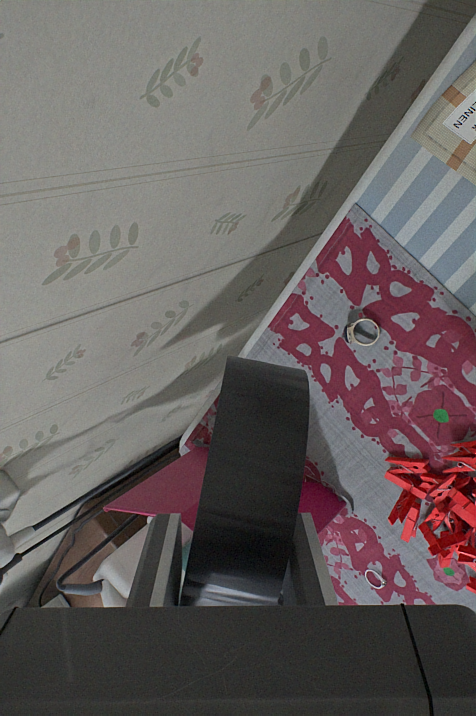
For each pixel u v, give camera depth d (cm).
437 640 10.6
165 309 56.4
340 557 55.8
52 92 27.8
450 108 36.1
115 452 82.2
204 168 42.1
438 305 40.9
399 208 40.4
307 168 54.3
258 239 59.2
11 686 9.6
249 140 43.4
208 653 10.2
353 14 40.3
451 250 39.2
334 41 41.2
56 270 39.0
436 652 10.3
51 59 26.3
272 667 10.0
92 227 38.1
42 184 32.0
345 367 47.7
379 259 42.5
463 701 9.4
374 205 41.5
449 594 49.2
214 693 9.5
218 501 14.6
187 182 41.9
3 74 25.2
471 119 35.6
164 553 15.3
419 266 40.8
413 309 42.2
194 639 10.6
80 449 70.7
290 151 49.3
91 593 61.8
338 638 10.6
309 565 14.7
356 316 45.4
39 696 9.4
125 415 72.7
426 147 37.7
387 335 44.3
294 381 16.9
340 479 52.3
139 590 13.6
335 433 50.8
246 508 14.6
